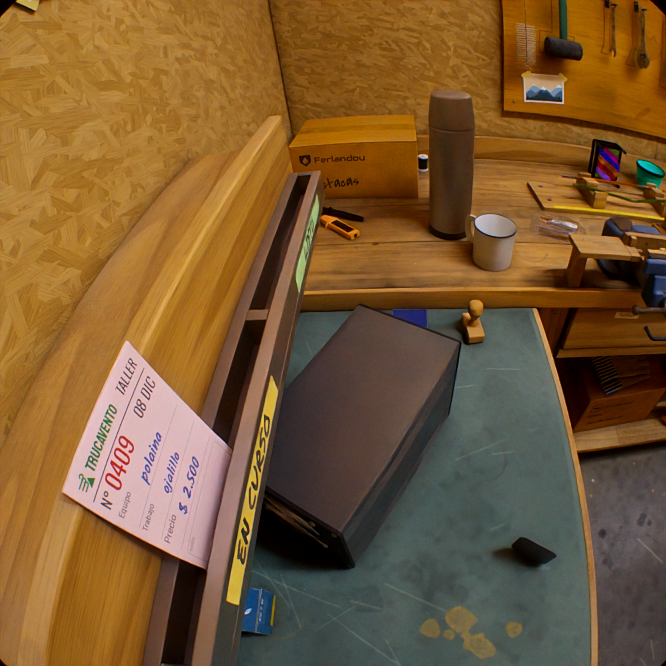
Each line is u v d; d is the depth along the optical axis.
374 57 0.911
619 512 1.121
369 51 0.899
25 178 0.236
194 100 0.514
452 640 0.364
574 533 0.422
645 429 1.154
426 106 1.003
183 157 0.504
